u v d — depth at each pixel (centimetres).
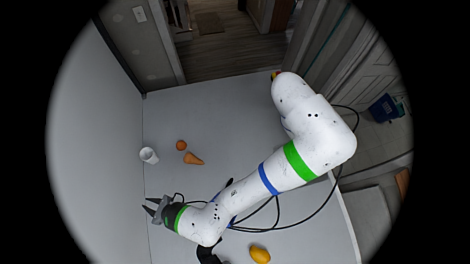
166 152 98.0
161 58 136.5
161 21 106.5
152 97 114.1
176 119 107.0
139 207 79.2
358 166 179.5
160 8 98.1
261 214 84.7
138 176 86.0
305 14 135.9
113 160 66.5
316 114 37.5
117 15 93.5
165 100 113.0
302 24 144.8
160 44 124.4
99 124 61.2
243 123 106.0
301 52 165.5
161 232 80.7
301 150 39.6
